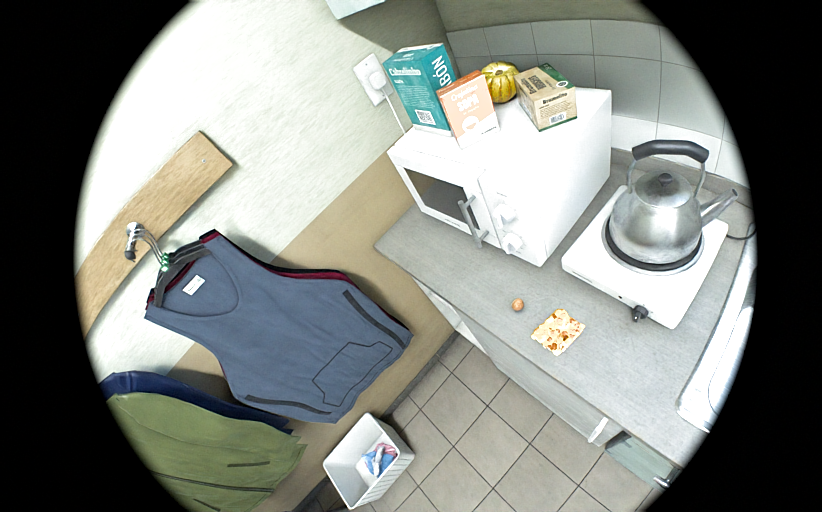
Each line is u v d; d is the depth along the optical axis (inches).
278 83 25.12
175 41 18.71
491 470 47.96
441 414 57.17
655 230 18.48
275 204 29.62
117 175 20.01
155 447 23.97
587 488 40.53
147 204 21.82
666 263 19.89
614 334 21.54
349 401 43.57
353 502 47.12
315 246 34.47
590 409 25.19
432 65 23.01
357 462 57.82
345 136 31.27
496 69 25.26
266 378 32.08
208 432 26.84
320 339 34.91
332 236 35.34
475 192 24.72
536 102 20.89
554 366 22.21
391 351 44.71
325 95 28.17
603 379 20.19
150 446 23.56
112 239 20.86
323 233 34.43
